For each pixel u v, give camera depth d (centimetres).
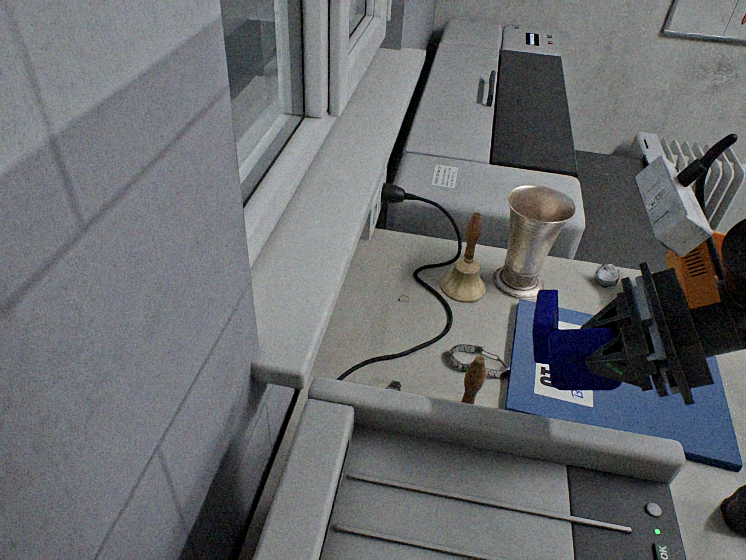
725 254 40.1
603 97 223.7
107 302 33.2
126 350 36.2
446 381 87.9
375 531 49.3
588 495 52.9
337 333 94.3
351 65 103.3
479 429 54.3
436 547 48.1
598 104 225.8
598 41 211.3
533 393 85.1
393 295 102.1
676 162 214.8
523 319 96.9
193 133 40.1
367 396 55.8
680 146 230.0
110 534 38.1
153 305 38.6
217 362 52.4
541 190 99.2
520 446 54.8
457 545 48.7
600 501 52.5
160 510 45.4
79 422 32.4
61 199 27.8
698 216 37.8
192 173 41.0
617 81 218.9
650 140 217.4
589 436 53.6
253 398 65.7
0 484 26.9
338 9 88.8
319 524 46.4
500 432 54.1
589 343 49.8
